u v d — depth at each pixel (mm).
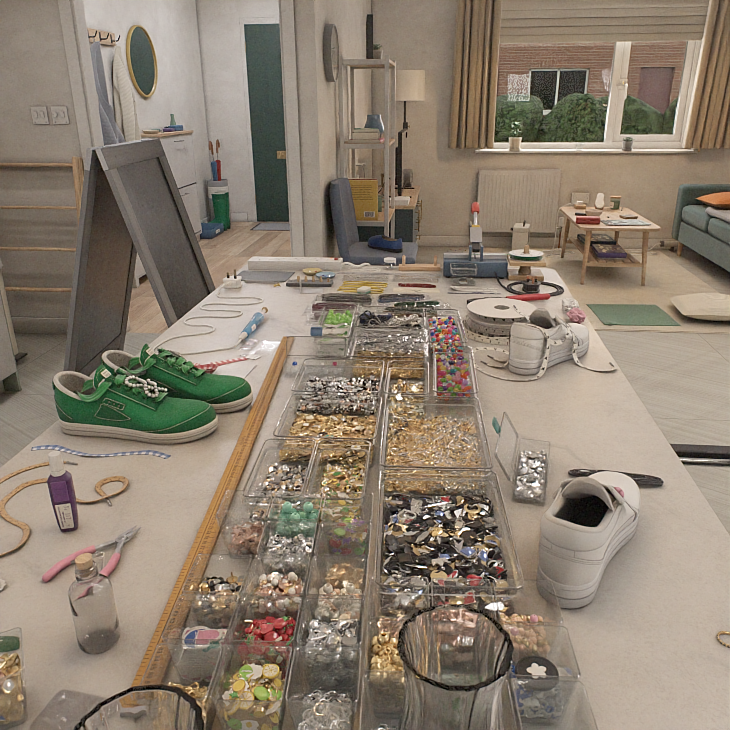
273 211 7463
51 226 3695
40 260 3774
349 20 4332
